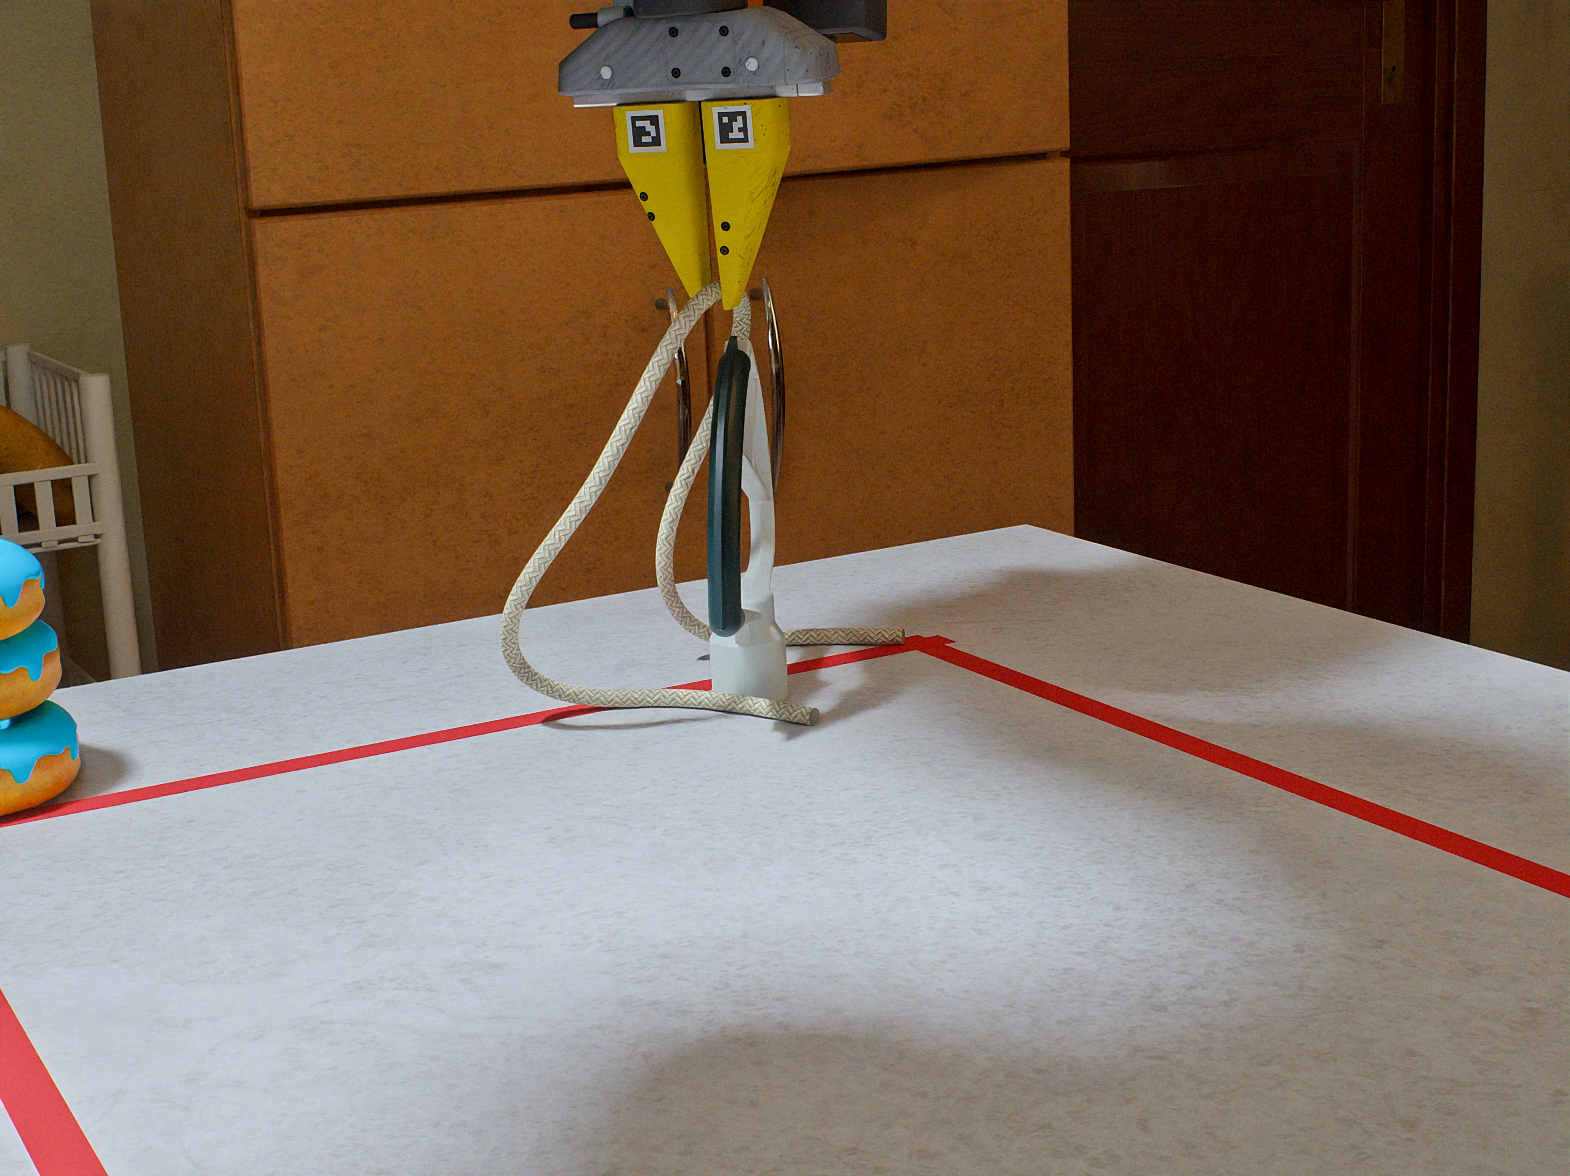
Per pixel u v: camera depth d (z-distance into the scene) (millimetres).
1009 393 2102
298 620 1779
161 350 1970
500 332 1824
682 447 1893
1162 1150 605
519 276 1824
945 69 1958
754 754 962
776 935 765
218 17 1687
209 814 912
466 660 1132
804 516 2009
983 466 2102
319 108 1712
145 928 792
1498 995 692
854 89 1886
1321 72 2814
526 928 780
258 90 1685
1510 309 3042
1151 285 2734
